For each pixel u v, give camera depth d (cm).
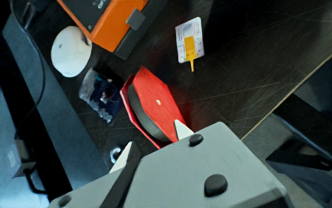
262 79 24.6
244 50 26.3
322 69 68.1
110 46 33.0
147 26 34.8
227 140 6.8
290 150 63.6
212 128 8.1
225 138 7.0
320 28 22.4
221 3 28.9
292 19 23.9
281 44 24.1
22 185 154.8
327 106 66.0
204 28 29.7
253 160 5.4
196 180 5.8
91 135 39.4
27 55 181.9
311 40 22.6
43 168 70.0
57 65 43.6
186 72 30.3
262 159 73.3
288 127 36.0
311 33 22.7
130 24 32.3
